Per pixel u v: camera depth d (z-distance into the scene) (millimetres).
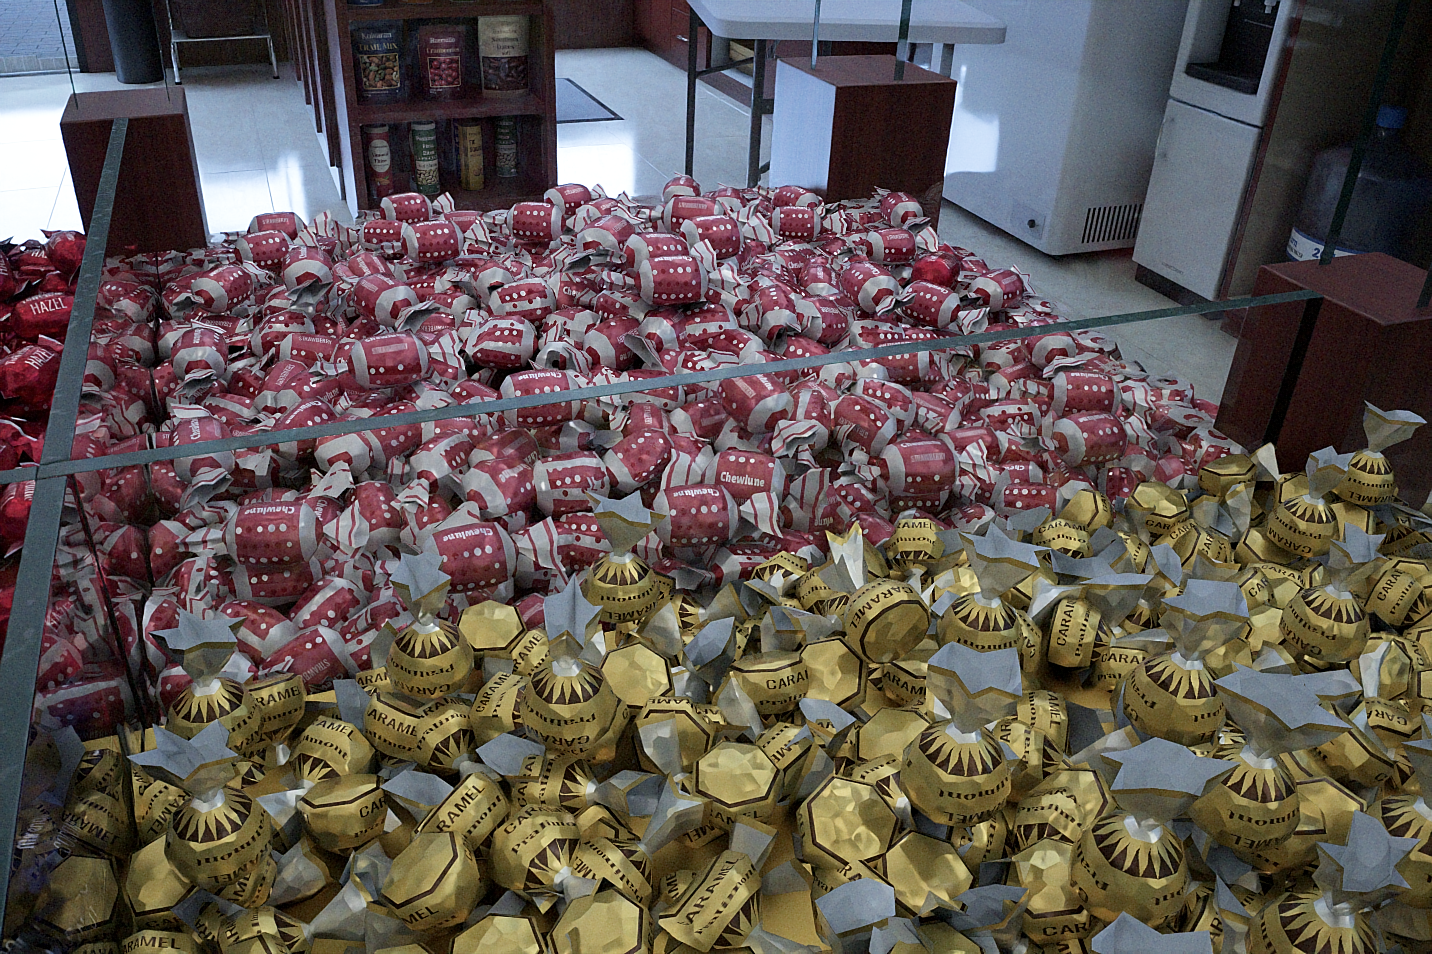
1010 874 245
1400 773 312
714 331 510
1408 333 432
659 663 322
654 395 477
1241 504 442
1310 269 472
